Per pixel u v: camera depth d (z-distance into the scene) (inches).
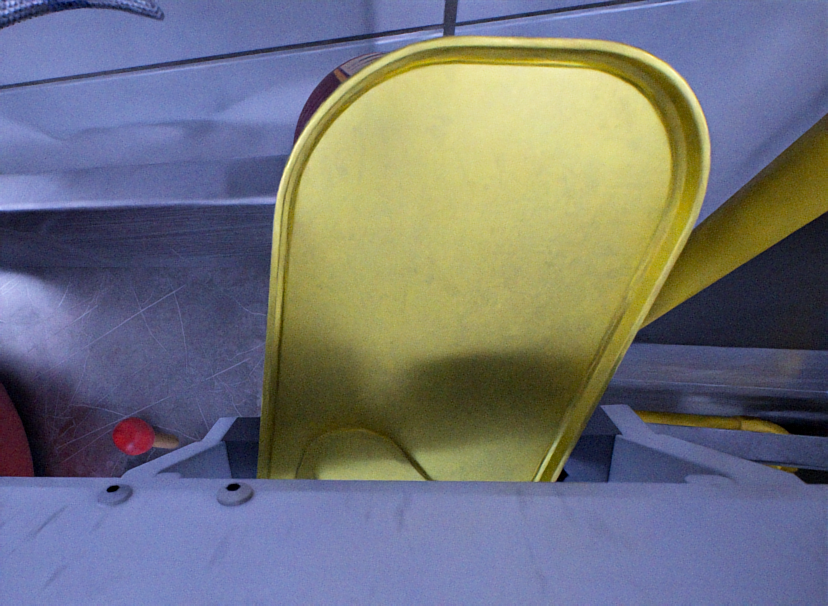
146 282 13.17
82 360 13.65
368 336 3.48
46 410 13.92
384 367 3.61
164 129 10.20
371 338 3.48
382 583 2.31
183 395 12.64
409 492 2.90
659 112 2.60
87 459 13.41
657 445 3.54
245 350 12.20
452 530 2.55
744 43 6.76
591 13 6.62
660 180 2.76
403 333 3.44
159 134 10.38
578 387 3.56
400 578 2.32
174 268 12.94
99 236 11.47
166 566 2.67
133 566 2.72
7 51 8.62
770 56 6.90
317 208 3.03
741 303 14.77
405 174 2.87
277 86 8.62
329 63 7.98
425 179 2.88
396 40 7.41
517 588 2.16
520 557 2.31
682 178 2.75
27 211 10.67
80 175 10.18
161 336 12.94
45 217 10.81
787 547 2.11
